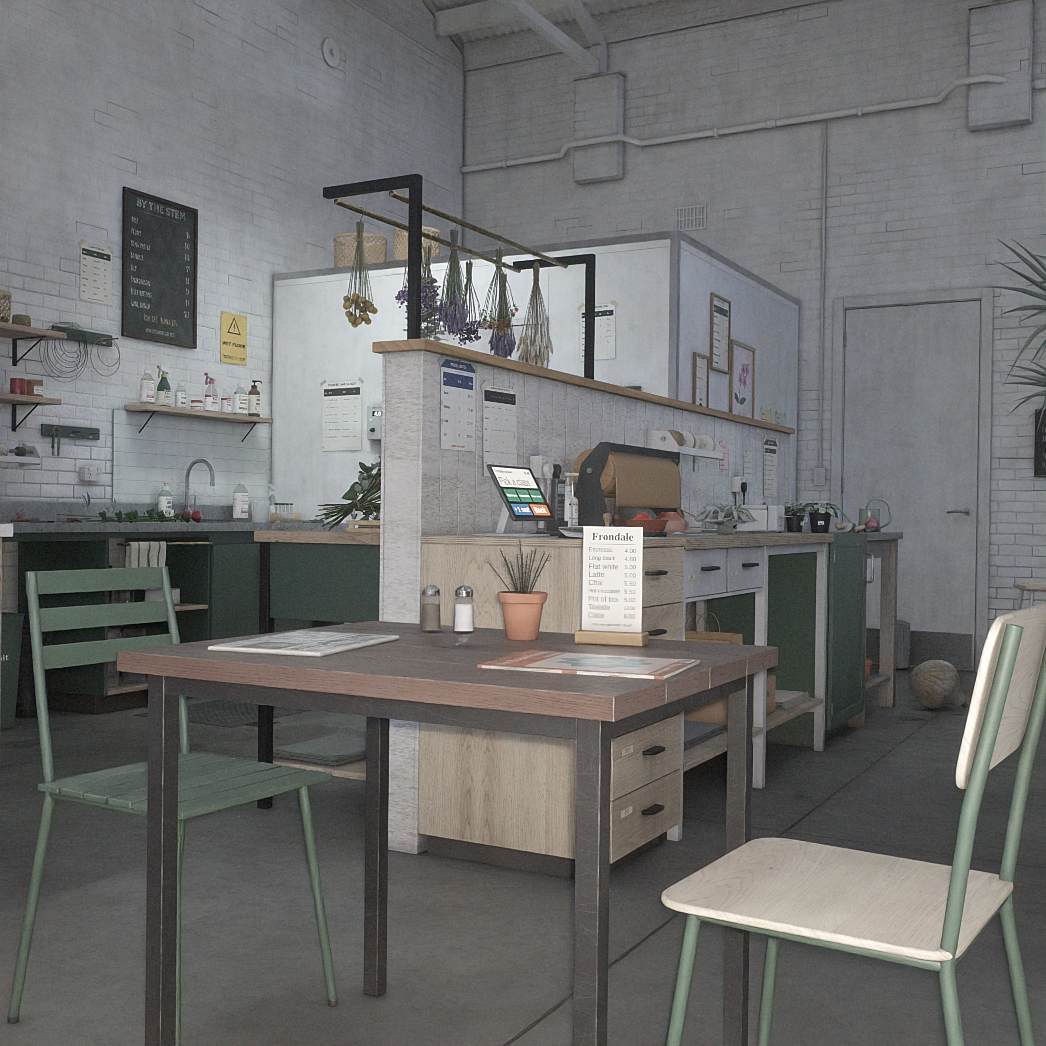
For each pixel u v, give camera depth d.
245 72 7.326
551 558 3.203
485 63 9.407
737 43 8.448
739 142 8.441
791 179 8.264
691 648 2.028
